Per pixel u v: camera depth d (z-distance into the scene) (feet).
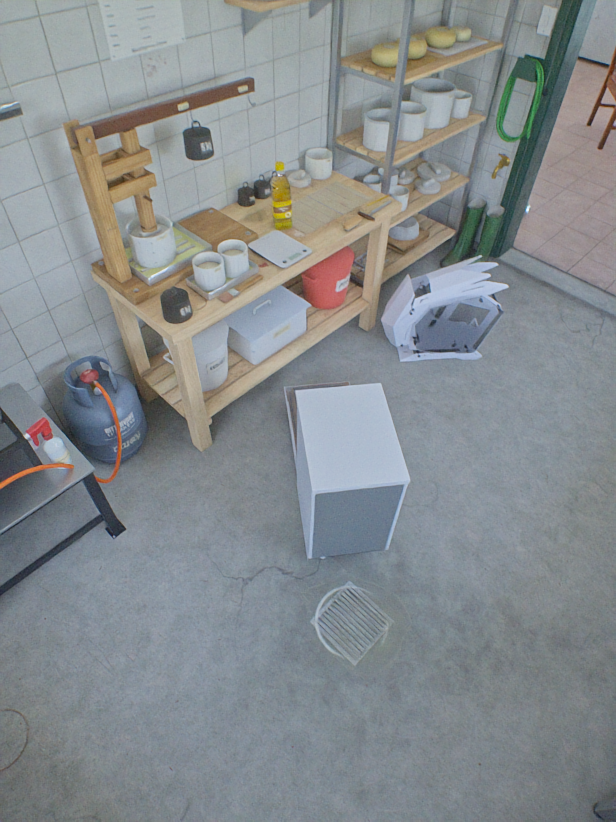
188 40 6.049
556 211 12.653
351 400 6.127
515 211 10.572
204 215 7.421
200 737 5.581
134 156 5.607
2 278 6.031
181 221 7.314
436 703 5.827
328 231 7.409
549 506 7.453
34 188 5.740
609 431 8.336
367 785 5.327
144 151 5.666
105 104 5.784
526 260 11.307
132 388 7.354
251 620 6.388
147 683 5.912
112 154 5.659
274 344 8.277
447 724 5.693
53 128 5.534
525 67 8.527
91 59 5.421
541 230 12.088
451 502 7.475
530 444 8.150
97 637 6.221
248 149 7.583
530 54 8.681
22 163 5.504
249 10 6.246
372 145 8.308
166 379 8.011
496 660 6.124
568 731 5.652
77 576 6.695
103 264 6.648
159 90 6.140
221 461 7.865
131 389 7.320
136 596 6.547
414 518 7.306
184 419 8.364
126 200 6.634
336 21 7.291
